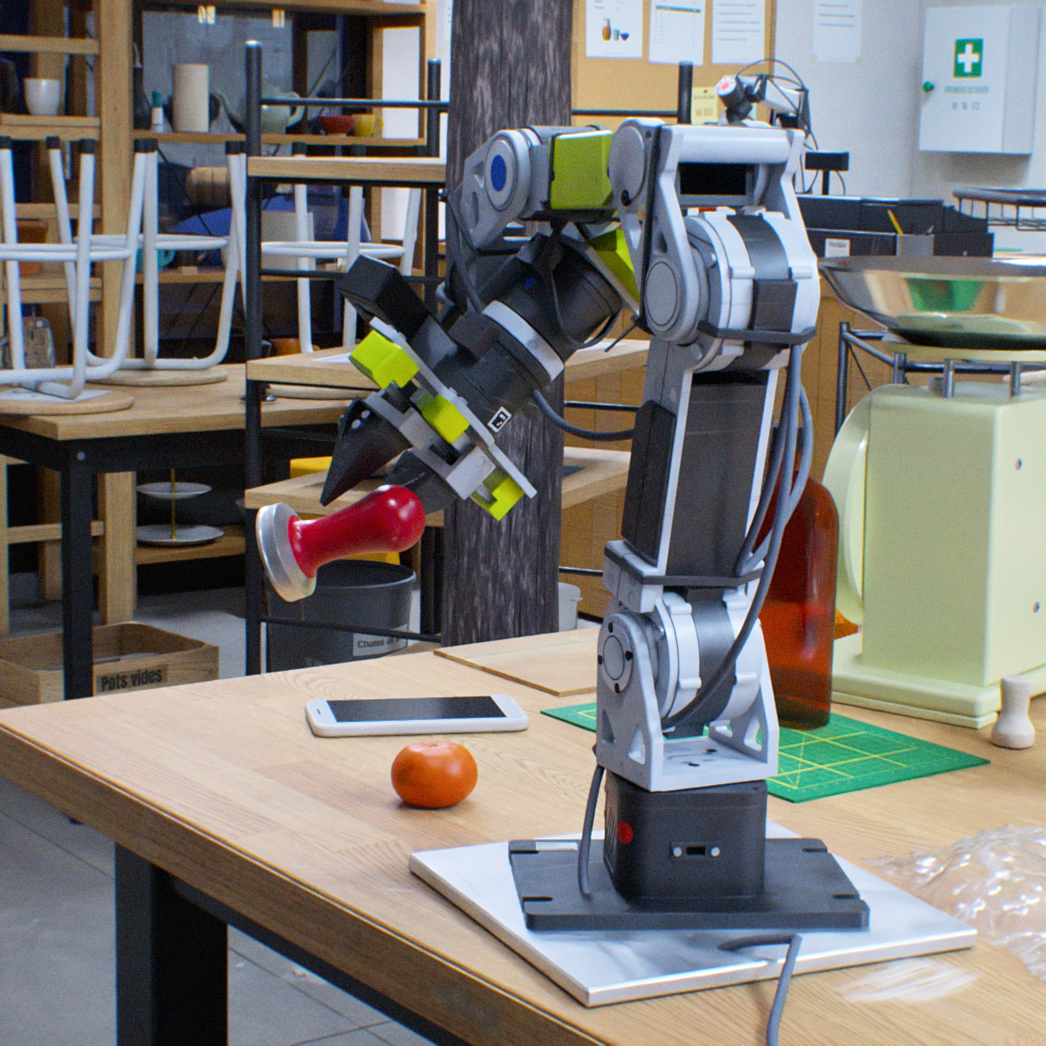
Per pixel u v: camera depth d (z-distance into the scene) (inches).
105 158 215.47
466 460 52.65
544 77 121.39
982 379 201.55
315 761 59.95
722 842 47.32
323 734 62.23
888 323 65.59
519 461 124.44
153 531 241.00
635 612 47.67
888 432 66.31
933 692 65.47
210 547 235.49
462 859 50.77
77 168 230.38
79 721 63.42
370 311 52.76
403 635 140.33
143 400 165.42
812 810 56.60
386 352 49.95
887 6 295.15
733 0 278.96
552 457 125.57
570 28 122.95
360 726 62.38
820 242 204.59
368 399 52.17
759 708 48.21
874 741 62.94
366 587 172.46
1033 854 50.23
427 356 53.25
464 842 53.38
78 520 155.52
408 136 254.96
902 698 66.09
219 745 61.28
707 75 278.42
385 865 51.56
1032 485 66.30
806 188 246.77
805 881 48.70
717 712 47.86
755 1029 42.54
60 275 220.43
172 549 233.87
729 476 46.92
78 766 59.24
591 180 48.12
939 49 288.45
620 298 52.62
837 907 47.09
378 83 249.77
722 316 44.17
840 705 67.26
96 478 240.63
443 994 45.98
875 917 47.60
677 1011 43.33
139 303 239.62
